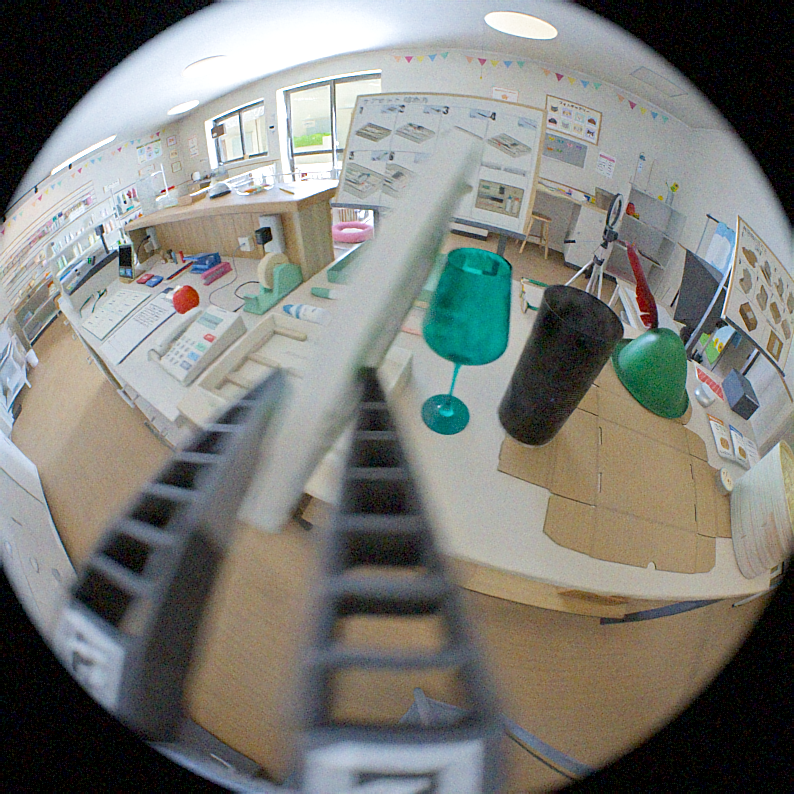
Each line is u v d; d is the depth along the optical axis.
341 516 0.051
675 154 1.270
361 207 0.569
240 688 0.570
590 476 0.352
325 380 0.080
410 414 0.423
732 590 0.158
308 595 0.872
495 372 0.481
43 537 0.520
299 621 0.802
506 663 0.691
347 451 0.065
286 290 0.693
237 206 0.592
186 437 0.603
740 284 0.284
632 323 1.518
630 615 0.589
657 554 0.259
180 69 0.846
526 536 0.308
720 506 0.277
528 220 0.475
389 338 0.178
